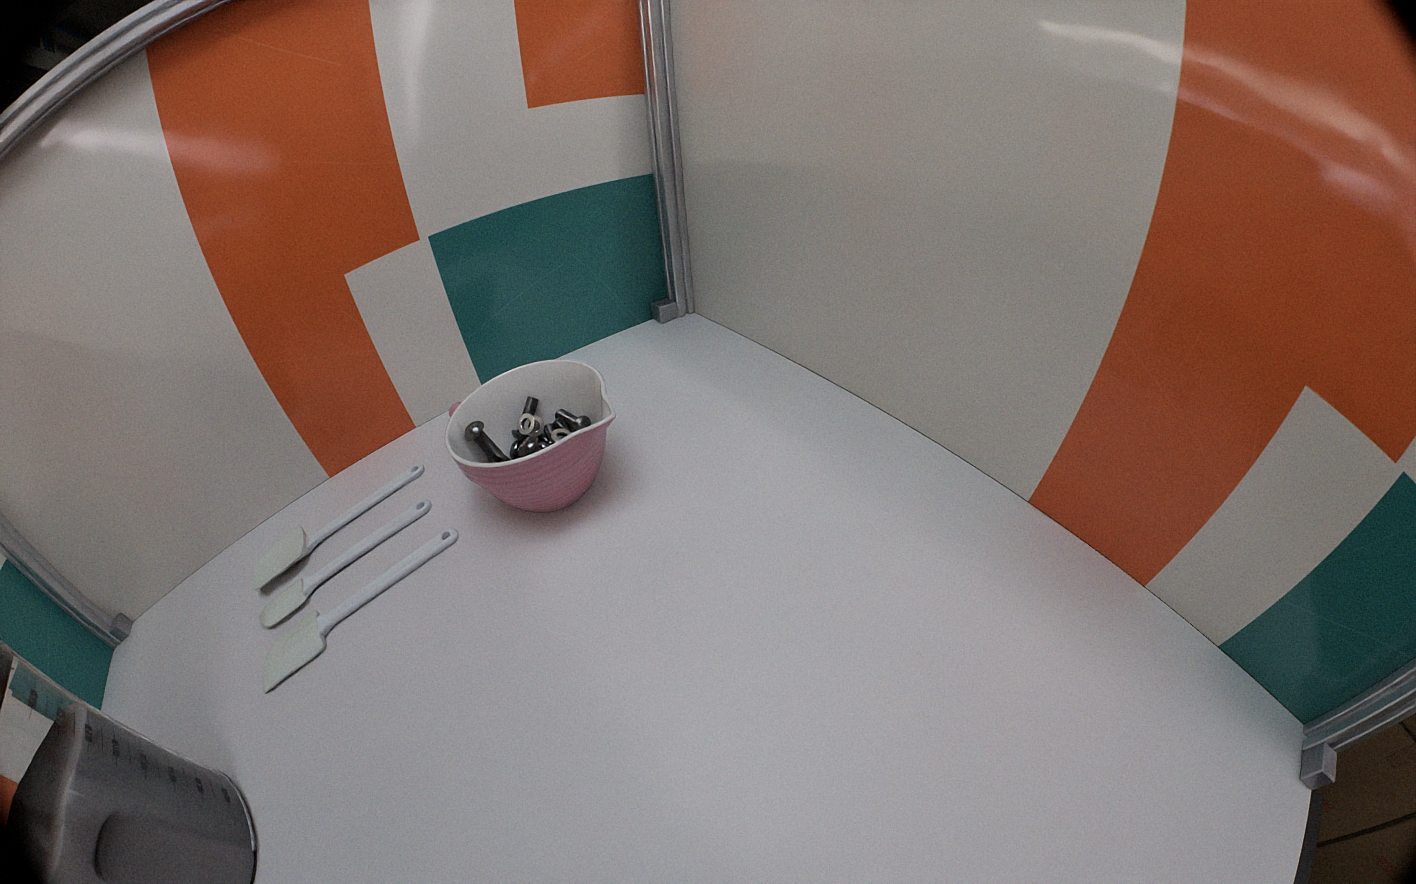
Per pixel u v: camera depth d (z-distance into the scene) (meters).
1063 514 0.296
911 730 0.205
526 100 0.335
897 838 0.158
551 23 0.288
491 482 0.276
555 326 0.527
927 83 0.214
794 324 0.475
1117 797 0.135
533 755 0.202
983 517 0.318
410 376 0.424
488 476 0.271
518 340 0.502
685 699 0.232
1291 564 0.116
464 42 0.251
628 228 0.514
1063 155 0.173
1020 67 0.157
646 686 0.239
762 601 0.281
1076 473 0.273
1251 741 0.110
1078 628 0.230
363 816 0.148
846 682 0.234
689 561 0.309
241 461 0.297
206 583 0.262
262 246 0.229
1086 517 0.277
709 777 0.196
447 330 0.430
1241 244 0.103
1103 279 0.195
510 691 0.232
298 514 0.351
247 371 0.270
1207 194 0.108
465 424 0.326
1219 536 0.171
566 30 0.303
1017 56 0.153
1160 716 0.162
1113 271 0.187
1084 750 0.166
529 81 0.322
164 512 0.223
